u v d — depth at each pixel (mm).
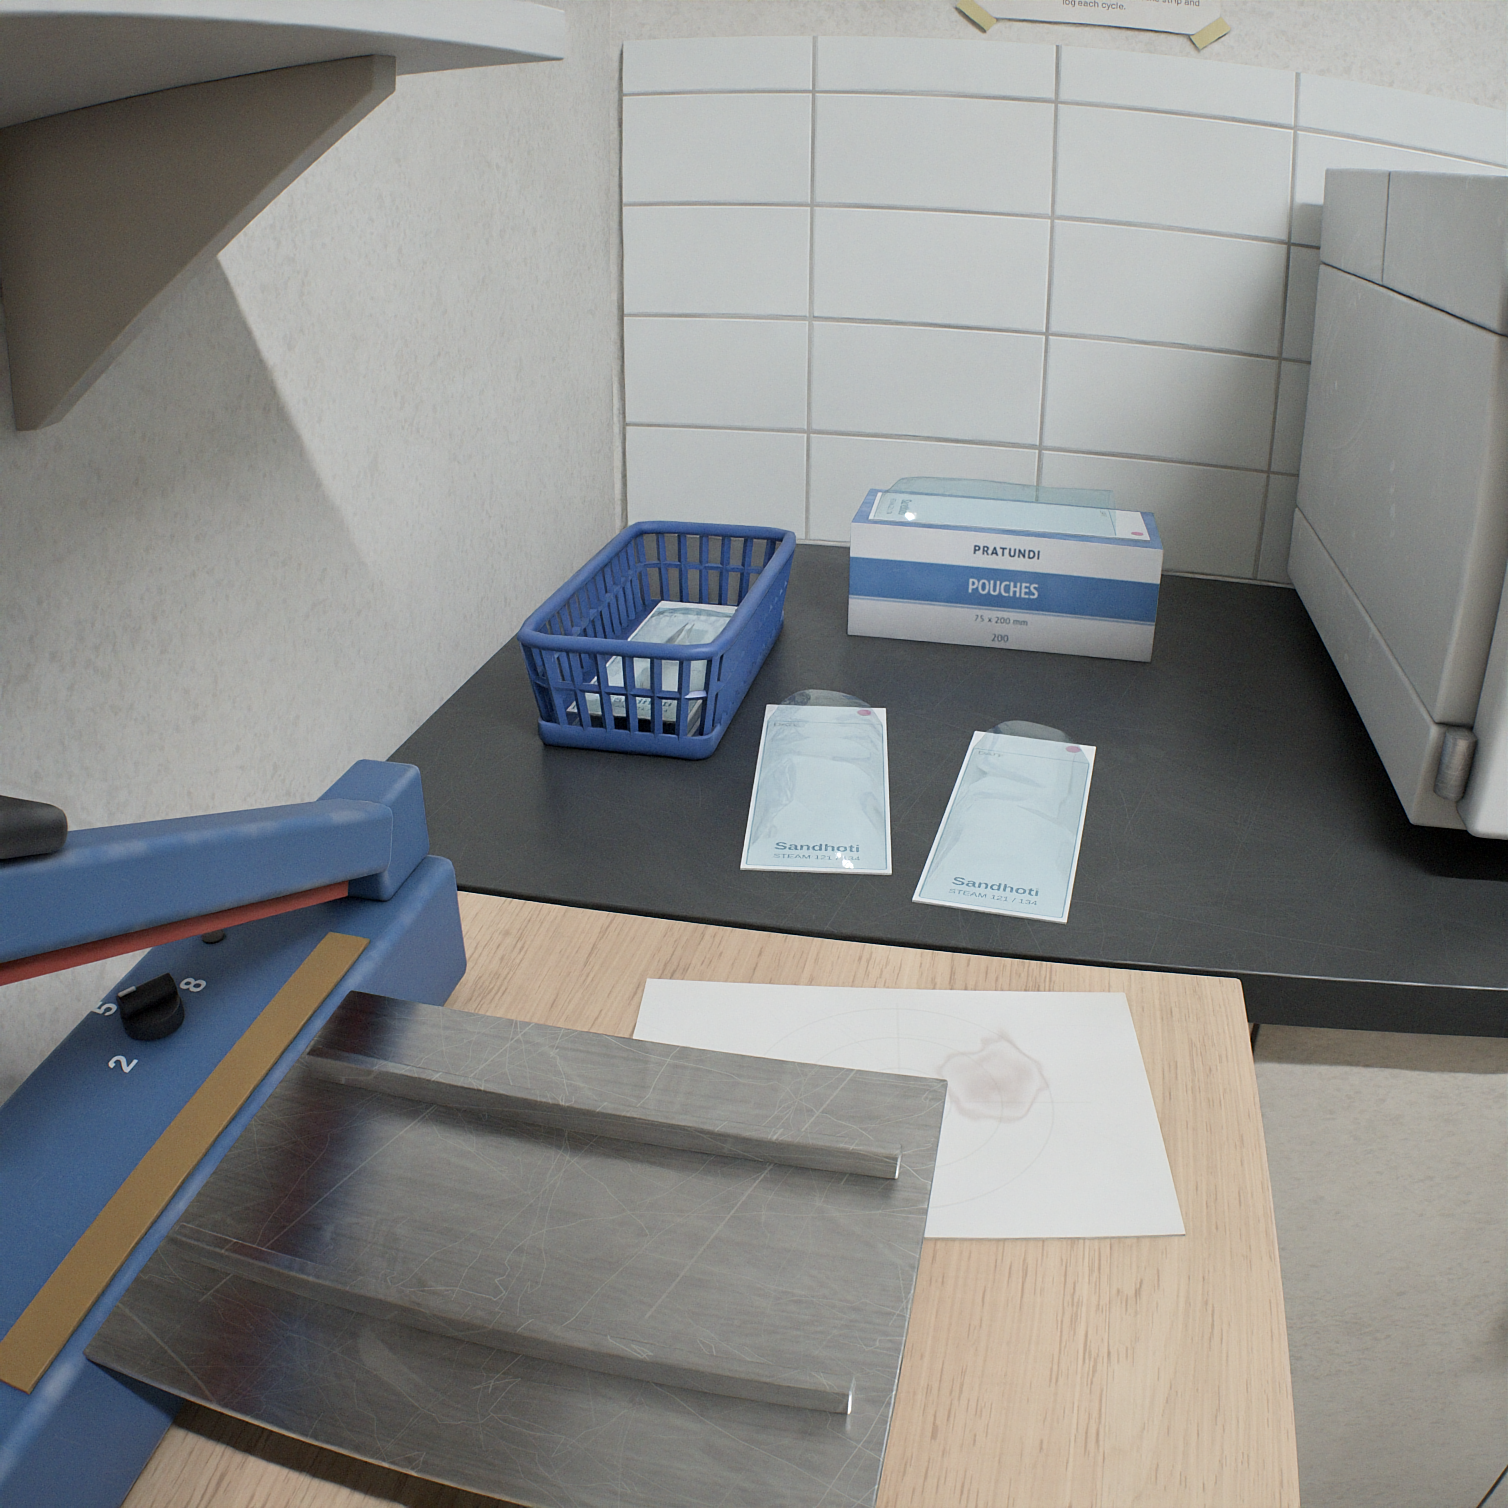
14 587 439
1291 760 771
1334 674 901
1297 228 954
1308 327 987
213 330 547
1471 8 839
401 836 498
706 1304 319
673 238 1061
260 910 392
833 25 964
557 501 1038
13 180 380
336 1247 329
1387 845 675
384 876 487
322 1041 413
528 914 612
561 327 996
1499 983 553
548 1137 377
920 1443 349
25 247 391
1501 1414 704
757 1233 344
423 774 742
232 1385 280
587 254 1030
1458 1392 699
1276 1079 617
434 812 701
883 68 966
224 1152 363
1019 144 973
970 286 1033
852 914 617
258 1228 333
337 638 709
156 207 377
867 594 933
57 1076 384
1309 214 946
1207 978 567
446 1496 324
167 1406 320
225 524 584
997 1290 406
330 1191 349
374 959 463
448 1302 303
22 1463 251
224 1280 313
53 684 469
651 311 1093
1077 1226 431
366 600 739
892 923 611
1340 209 853
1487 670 596
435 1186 355
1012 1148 469
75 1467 272
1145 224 981
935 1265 417
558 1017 541
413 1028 422
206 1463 322
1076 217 990
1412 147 900
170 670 552
